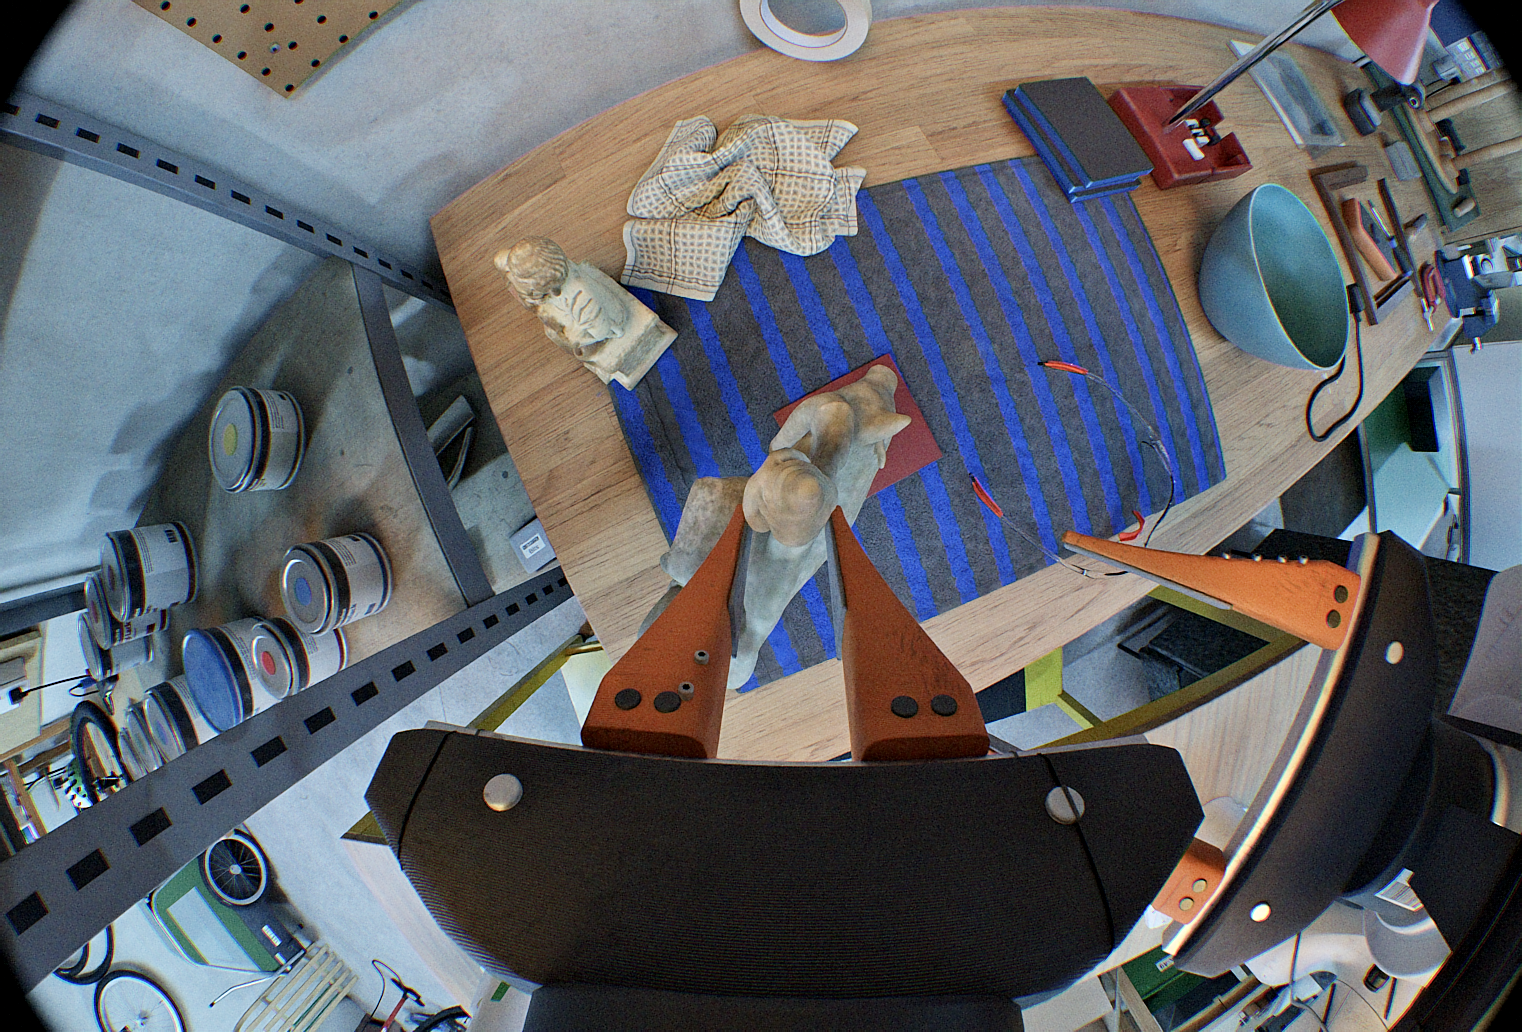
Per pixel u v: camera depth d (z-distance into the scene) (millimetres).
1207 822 374
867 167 359
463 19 195
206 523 353
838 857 51
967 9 326
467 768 60
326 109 193
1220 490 387
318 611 280
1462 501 562
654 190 340
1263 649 411
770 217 319
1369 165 292
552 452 396
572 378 388
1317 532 1247
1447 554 1218
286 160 206
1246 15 259
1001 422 381
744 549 128
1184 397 372
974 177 353
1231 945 67
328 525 349
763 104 352
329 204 281
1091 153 307
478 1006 347
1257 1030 1326
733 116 354
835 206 350
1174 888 86
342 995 1515
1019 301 367
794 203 343
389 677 243
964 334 373
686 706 76
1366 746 57
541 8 221
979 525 392
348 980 1725
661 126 356
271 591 360
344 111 206
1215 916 75
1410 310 329
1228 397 374
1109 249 357
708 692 81
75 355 137
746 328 376
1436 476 962
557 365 386
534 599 450
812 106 351
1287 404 371
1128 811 51
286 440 315
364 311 327
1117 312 365
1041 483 387
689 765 64
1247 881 71
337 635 351
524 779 59
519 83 288
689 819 56
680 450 389
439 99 257
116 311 159
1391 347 345
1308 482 1224
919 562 397
